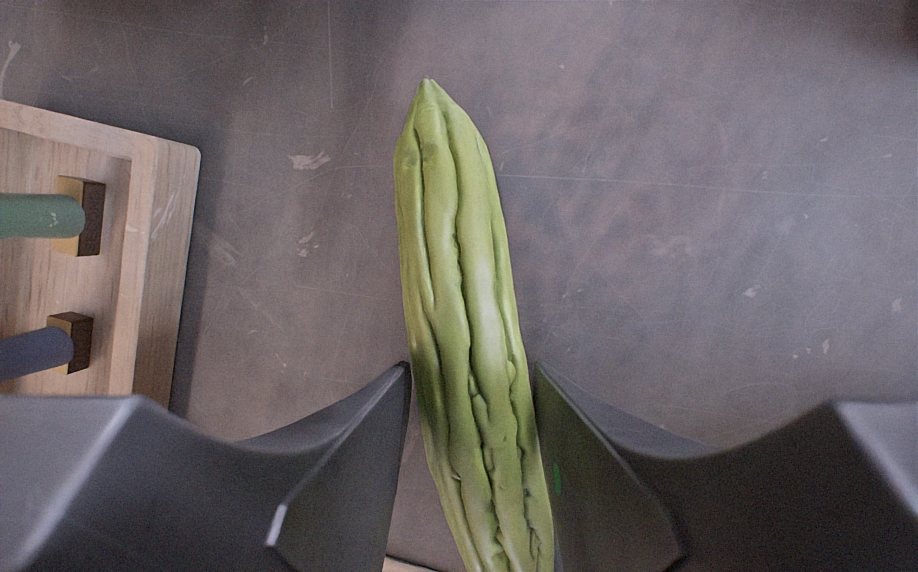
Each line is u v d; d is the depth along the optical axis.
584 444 0.085
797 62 0.135
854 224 0.139
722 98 0.139
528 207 0.152
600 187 0.148
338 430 0.078
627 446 0.067
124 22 0.162
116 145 0.146
